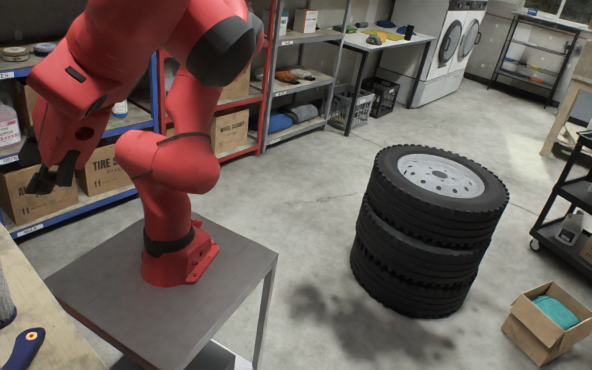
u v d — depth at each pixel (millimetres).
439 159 2210
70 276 1002
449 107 5249
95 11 386
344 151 3629
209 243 1127
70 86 391
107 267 1048
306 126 3707
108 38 397
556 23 5723
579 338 1839
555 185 2469
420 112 4906
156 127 2390
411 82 4946
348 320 1960
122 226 2314
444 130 4474
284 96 3991
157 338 891
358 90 3705
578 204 2354
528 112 5599
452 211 1753
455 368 1806
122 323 910
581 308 1917
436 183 1928
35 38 2090
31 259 1989
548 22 5812
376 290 2074
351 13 4296
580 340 1852
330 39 3402
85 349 689
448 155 2223
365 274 2115
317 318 1942
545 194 3462
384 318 2005
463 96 5811
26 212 2017
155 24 397
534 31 5969
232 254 1157
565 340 1768
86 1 2215
